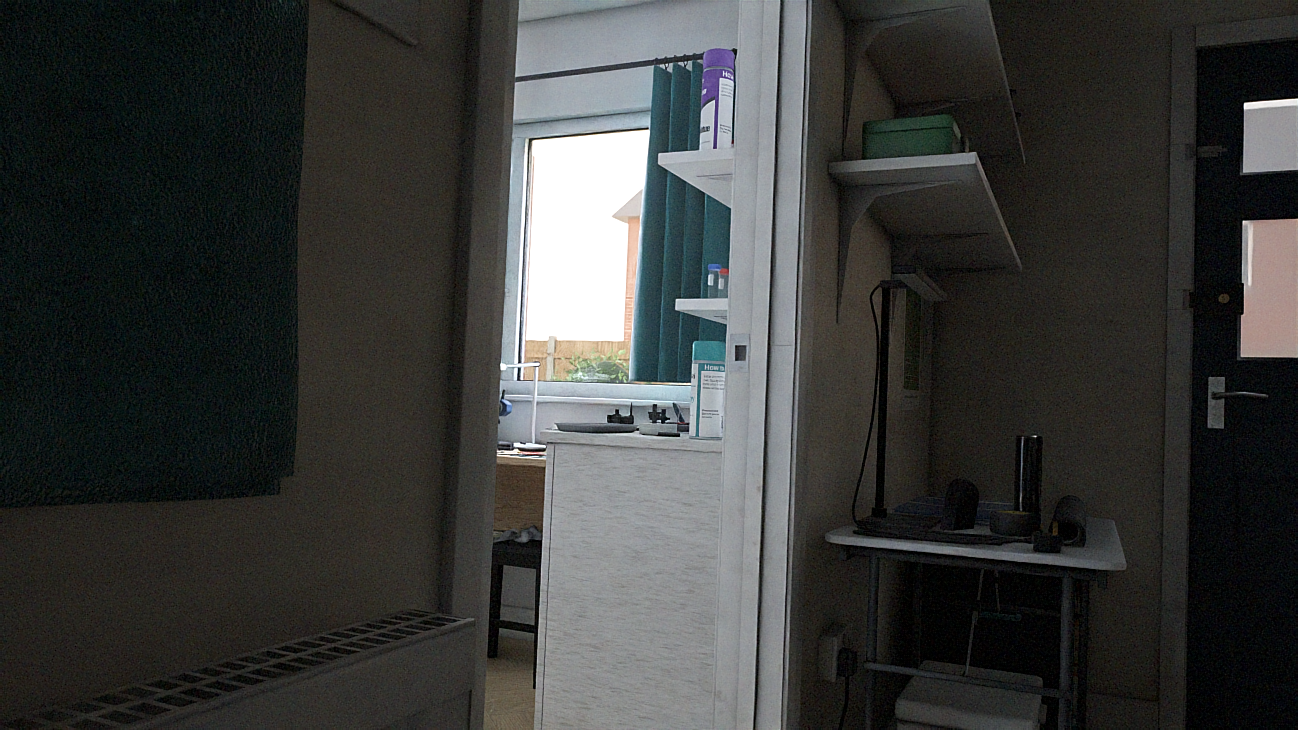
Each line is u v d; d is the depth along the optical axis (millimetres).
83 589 483
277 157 461
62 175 368
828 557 1896
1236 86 2789
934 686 2102
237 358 444
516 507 3536
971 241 2455
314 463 626
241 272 444
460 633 624
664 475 1847
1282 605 2679
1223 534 2740
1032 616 2446
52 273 364
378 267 679
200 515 546
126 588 505
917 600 2372
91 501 390
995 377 3024
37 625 462
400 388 703
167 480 413
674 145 3375
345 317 650
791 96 1676
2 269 344
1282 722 2655
